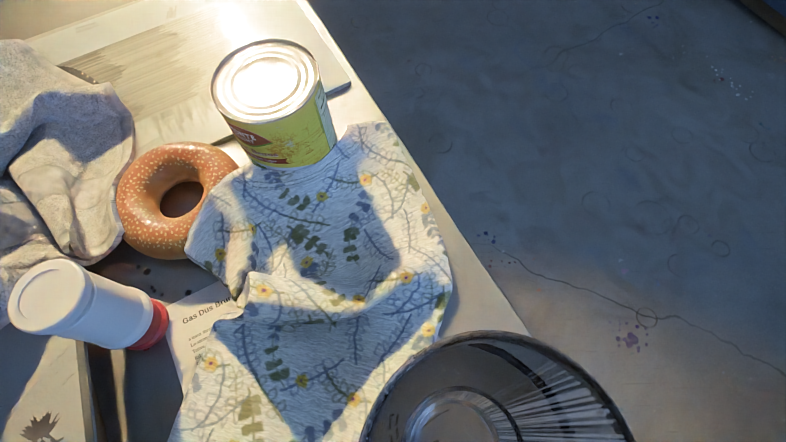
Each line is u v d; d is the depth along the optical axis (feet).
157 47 1.440
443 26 5.589
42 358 0.927
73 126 1.277
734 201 4.464
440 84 5.175
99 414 0.968
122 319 0.892
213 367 1.004
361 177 1.213
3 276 0.899
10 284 0.904
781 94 5.055
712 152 4.722
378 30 5.572
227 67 0.991
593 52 5.367
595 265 4.187
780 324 3.925
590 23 5.583
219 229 1.068
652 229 4.341
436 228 1.143
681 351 3.836
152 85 1.370
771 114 4.933
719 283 4.095
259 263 1.090
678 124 4.887
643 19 5.604
